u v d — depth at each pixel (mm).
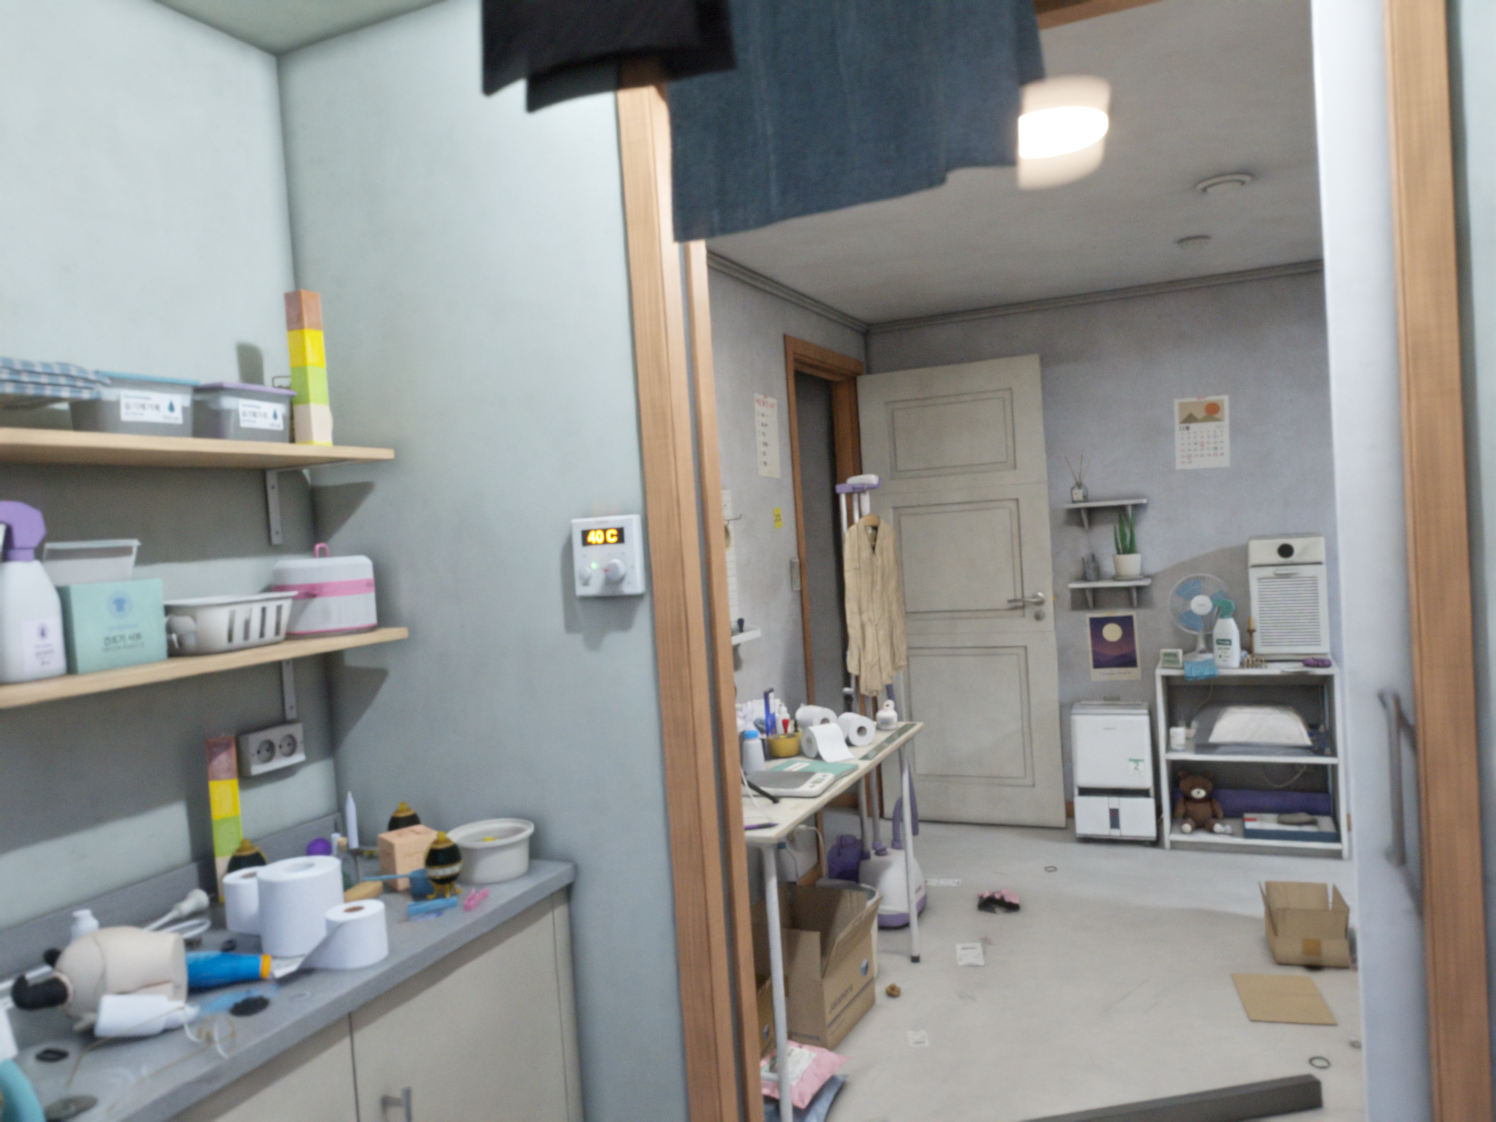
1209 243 3887
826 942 3174
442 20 1801
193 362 1770
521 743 1825
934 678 4861
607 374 1713
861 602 3620
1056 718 4649
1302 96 2495
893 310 4747
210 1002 1318
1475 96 1228
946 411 4765
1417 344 1256
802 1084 2508
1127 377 4635
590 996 1799
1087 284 4467
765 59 924
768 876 2380
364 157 1886
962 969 3305
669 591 1679
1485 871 1269
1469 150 1233
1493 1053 1277
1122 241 3770
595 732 1763
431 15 1810
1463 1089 1282
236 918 1561
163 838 1681
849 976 2963
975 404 4712
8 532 1367
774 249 3558
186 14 1782
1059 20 1530
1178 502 4582
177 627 1596
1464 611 1253
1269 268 4362
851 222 3297
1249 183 3168
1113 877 4026
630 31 672
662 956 1737
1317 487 4366
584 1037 1809
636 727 1731
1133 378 4625
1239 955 3272
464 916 1563
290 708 1907
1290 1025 2823
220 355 1818
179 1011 1244
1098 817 4391
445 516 1861
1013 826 4758
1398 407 1325
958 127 836
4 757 1471
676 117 965
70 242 1589
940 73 852
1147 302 4584
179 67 1771
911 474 4854
